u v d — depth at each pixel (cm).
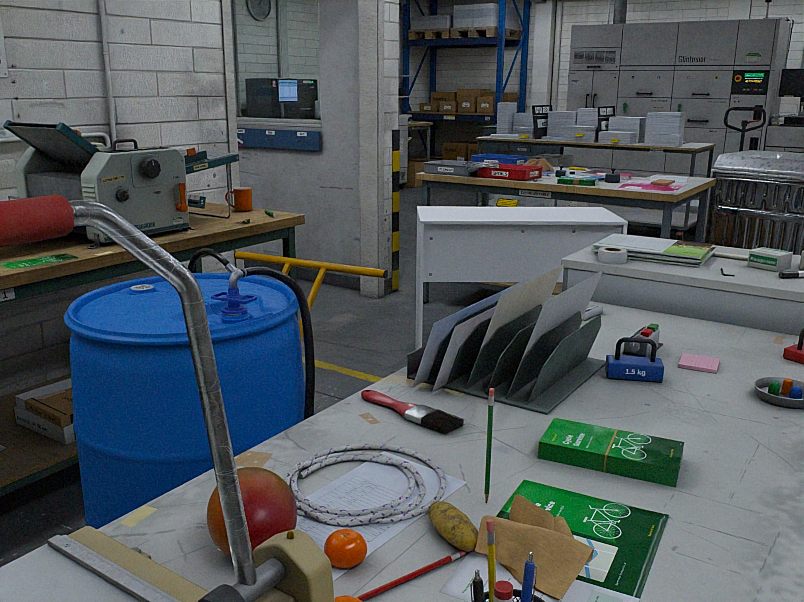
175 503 104.5
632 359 151.0
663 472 109.7
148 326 147.9
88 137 303.8
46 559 84.3
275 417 158.6
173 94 336.8
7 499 253.6
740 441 123.9
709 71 812.0
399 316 460.5
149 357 144.3
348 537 90.5
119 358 145.2
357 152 493.1
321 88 497.9
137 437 147.7
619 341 149.7
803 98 809.4
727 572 90.1
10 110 277.1
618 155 890.1
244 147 550.9
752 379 150.5
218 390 60.7
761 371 154.8
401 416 132.8
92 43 300.0
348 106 488.7
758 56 781.5
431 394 142.4
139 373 144.5
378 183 477.7
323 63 492.2
